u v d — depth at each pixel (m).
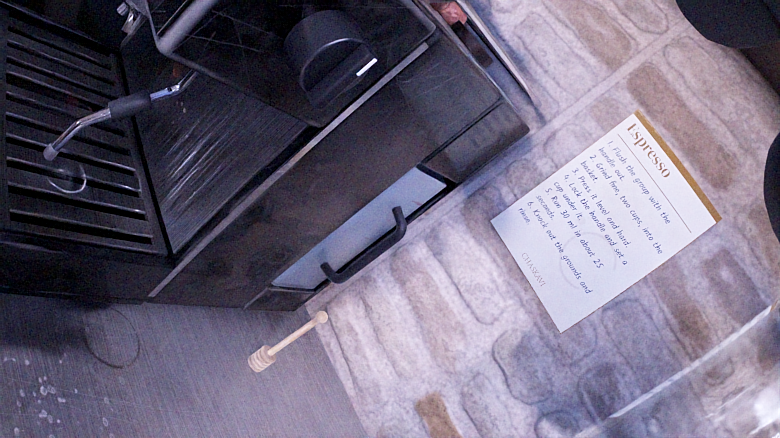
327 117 0.372
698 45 0.521
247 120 0.423
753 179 0.477
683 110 0.519
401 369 0.636
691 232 0.494
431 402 0.611
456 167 0.535
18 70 0.399
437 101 0.420
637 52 0.557
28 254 0.322
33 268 0.337
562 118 0.592
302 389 0.597
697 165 0.507
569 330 0.546
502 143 0.539
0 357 0.318
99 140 0.452
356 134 0.406
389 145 0.442
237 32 0.271
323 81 0.282
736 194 0.484
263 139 0.410
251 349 0.571
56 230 0.351
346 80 0.278
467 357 0.597
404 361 0.636
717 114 0.502
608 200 0.543
